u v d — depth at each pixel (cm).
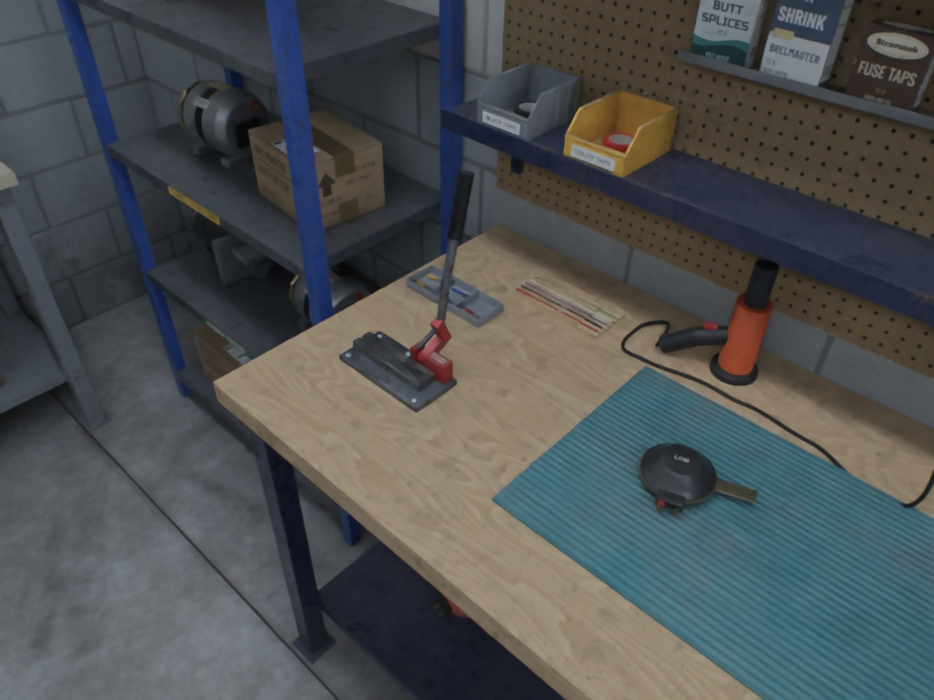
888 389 125.9
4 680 179.6
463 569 101.2
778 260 107.4
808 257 104.1
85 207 268.3
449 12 147.5
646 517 107.9
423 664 167.7
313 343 138.0
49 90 242.1
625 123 133.3
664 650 92.7
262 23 149.1
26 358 240.3
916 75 96.5
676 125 127.9
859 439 121.2
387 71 175.4
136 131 269.6
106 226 277.3
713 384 130.9
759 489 112.3
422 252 199.2
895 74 98.1
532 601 97.7
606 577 100.2
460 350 137.1
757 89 115.6
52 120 247.0
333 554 208.5
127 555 207.2
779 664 91.1
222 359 226.6
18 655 184.5
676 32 120.3
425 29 148.9
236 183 181.6
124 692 177.9
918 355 117.5
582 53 134.1
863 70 100.5
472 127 137.3
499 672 166.5
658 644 93.3
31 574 202.1
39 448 237.3
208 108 180.8
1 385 229.8
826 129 111.3
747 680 89.5
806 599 98.1
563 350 137.5
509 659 168.9
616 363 134.9
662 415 124.2
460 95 159.8
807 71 105.3
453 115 139.2
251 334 200.4
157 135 202.2
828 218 112.2
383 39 142.6
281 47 123.4
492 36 149.2
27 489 224.5
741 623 95.3
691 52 115.6
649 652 92.5
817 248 105.5
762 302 121.9
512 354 136.4
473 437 120.2
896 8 98.1
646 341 139.9
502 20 145.7
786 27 104.7
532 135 132.0
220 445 239.4
